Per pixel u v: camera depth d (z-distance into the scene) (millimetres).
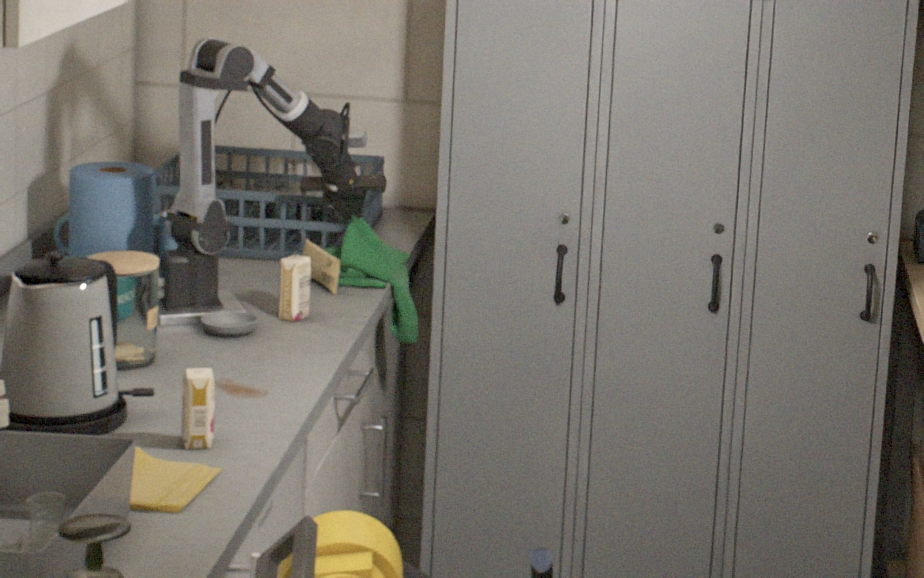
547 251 3754
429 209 4186
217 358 3131
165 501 2541
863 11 3712
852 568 3895
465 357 3779
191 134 3279
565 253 3753
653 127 3726
